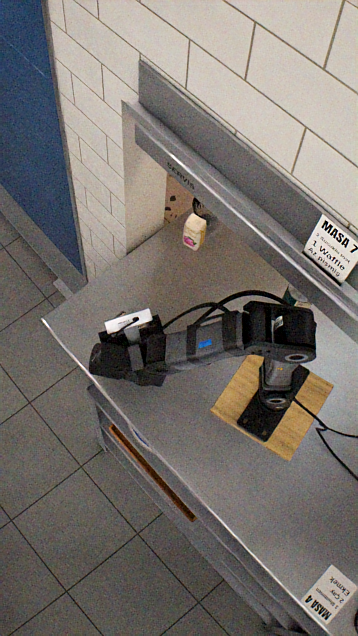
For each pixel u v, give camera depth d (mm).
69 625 1795
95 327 1457
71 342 1435
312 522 1173
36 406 2268
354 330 902
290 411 1308
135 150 1285
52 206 2058
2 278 2599
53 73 1312
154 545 1956
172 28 885
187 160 983
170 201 2819
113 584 1878
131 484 2088
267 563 1127
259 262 1552
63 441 2186
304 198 835
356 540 1144
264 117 826
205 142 965
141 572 1901
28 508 2038
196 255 1569
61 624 1797
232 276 1531
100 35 1067
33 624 1796
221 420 1316
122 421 1580
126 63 1048
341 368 1377
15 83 1688
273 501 1204
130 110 1047
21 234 2725
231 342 1020
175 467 1256
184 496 1458
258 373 1364
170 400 1347
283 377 1129
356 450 1260
